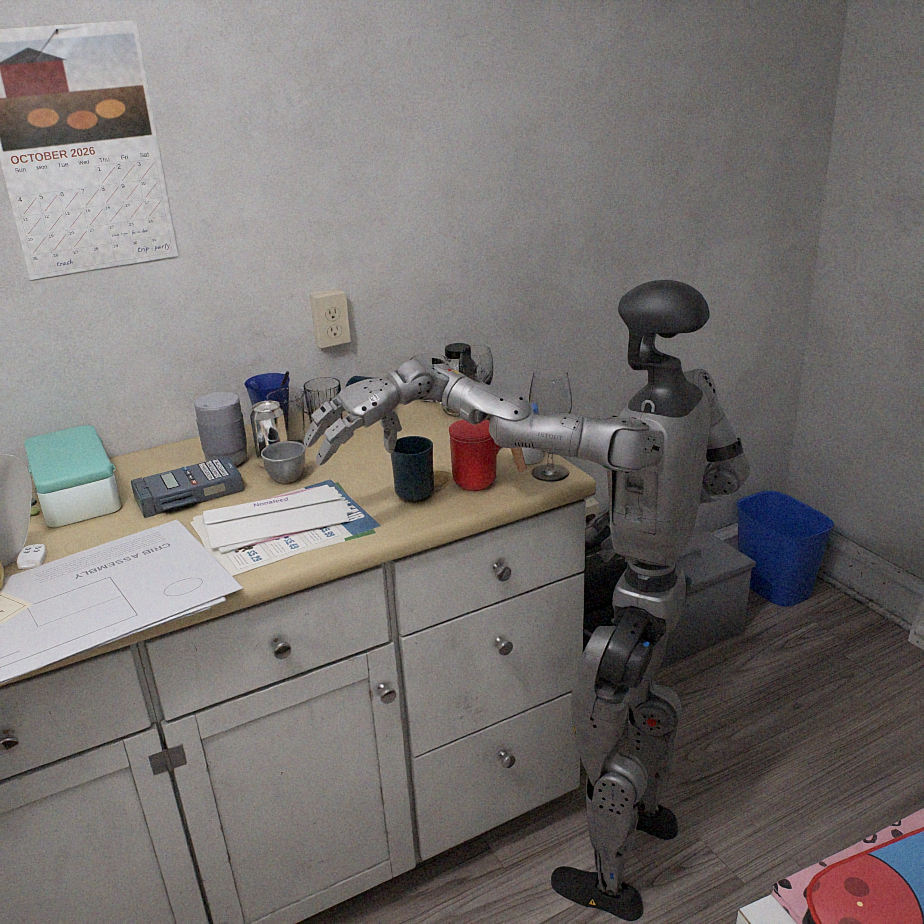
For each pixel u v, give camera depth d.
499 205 2.135
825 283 2.708
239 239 1.876
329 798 1.742
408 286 2.103
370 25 1.837
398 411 2.060
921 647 2.641
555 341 2.365
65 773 1.439
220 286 1.895
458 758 1.865
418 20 1.879
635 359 1.481
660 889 1.974
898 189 2.415
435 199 2.052
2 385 1.763
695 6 2.182
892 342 2.554
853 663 2.603
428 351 2.194
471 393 1.454
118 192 1.728
